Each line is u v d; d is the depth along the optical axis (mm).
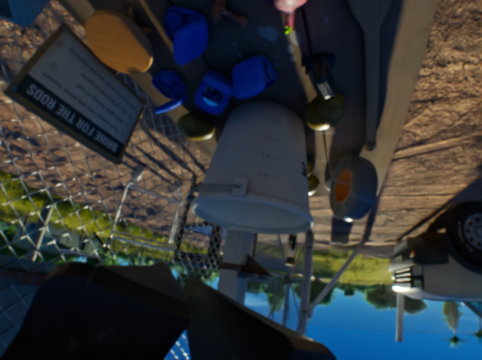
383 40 303
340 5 265
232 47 354
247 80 358
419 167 1831
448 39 784
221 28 321
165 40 344
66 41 279
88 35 267
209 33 330
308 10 280
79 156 2424
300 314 4063
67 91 296
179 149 2066
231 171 391
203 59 383
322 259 8555
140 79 434
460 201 2360
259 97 466
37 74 247
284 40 333
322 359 66
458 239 2213
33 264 458
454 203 2441
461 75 930
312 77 399
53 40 259
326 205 3063
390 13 261
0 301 369
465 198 2263
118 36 274
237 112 480
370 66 336
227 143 437
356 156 568
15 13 127
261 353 65
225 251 1444
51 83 269
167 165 2432
